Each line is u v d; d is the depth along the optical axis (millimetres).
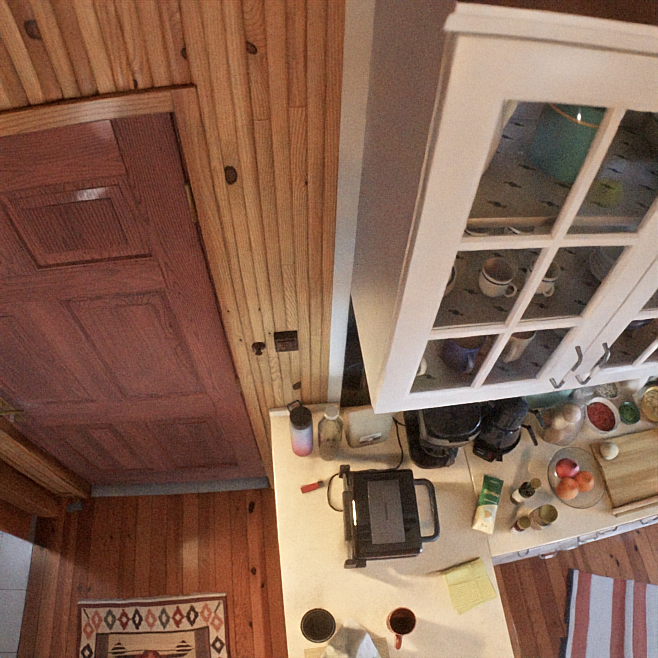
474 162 480
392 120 610
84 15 576
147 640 1881
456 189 509
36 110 662
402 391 899
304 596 1298
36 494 2034
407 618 1243
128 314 1223
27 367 1368
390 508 1369
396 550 1292
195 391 1627
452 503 1483
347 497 1409
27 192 876
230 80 705
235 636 1930
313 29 649
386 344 791
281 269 1089
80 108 676
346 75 718
